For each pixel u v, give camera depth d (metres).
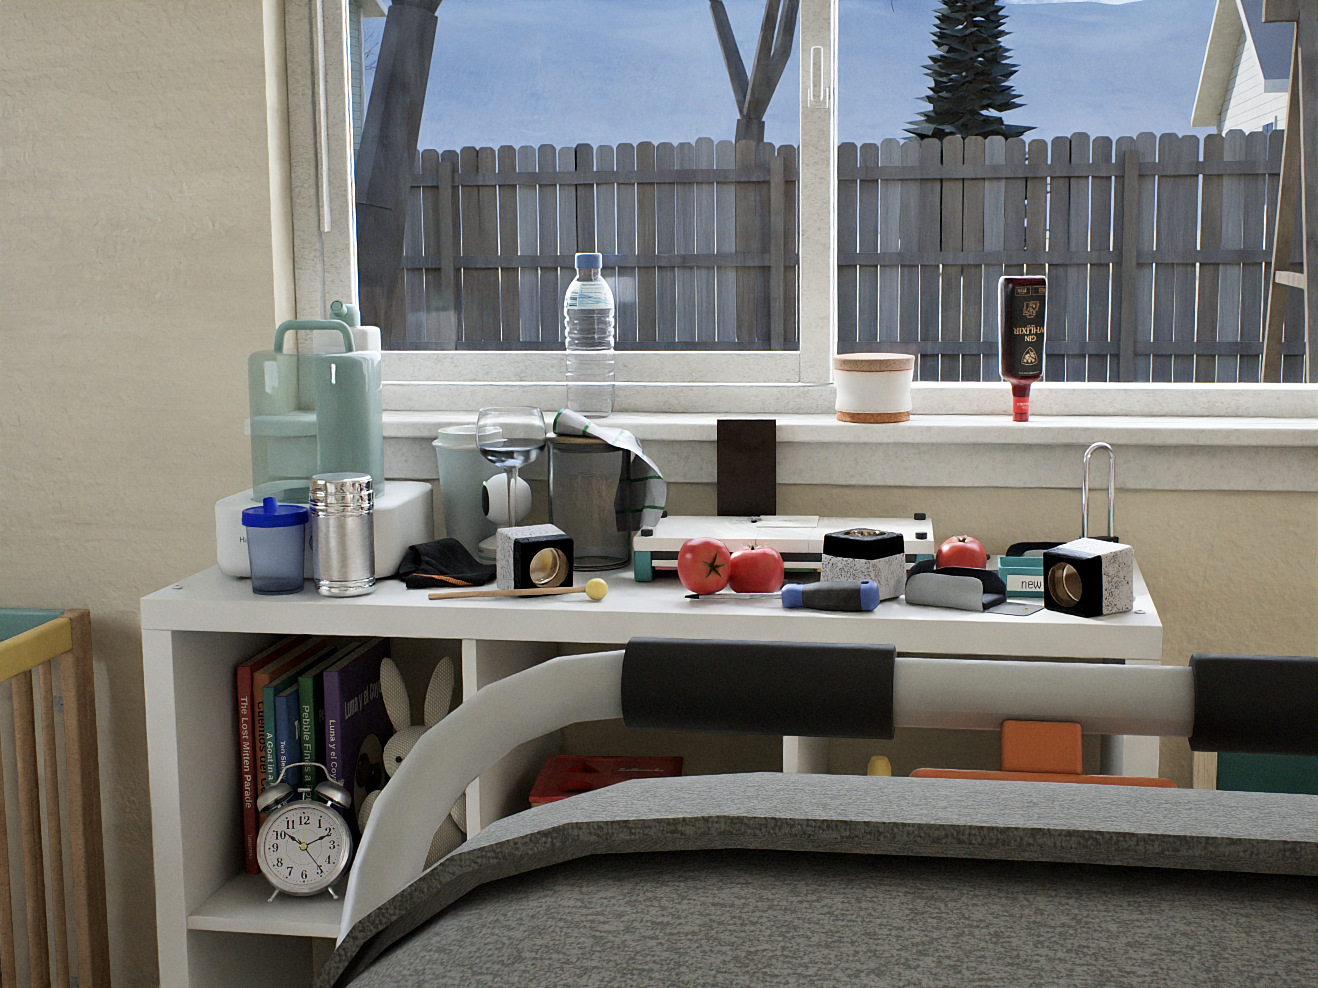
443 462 2.307
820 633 1.964
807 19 2.354
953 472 2.314
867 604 1.968
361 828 2.241
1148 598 2.035
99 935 2.571
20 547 2.568
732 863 0.392
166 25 2.424
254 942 2.348
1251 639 2.290
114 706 2.578
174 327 2.482
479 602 2.053
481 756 0.594
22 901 2.647
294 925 2.126
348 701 2.277
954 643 1.940
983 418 2.338
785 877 0.381
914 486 2.337
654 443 2.376
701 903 0.366
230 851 2.270
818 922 0.356
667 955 0.344
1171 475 2.267
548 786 2.143
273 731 2.231
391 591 2.120
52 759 2.444
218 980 2.240
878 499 2.347
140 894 2.612
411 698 2.498
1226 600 2.289
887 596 2.025
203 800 2.190
